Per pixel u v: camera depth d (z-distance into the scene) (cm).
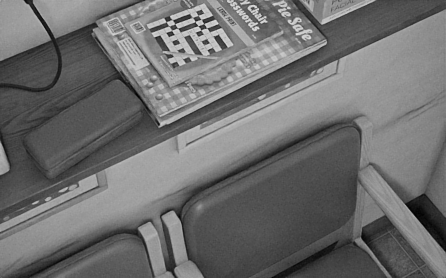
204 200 164.2
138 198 162.7
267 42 112.9
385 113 194.8
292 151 170.8
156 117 106.1
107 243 158.1
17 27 111.8
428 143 223.6
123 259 160.1
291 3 117.5
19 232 149.1
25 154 104.8
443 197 242.6
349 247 203.5
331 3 115.5
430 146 226.0
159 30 113.4
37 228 151.3
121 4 119.4
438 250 176.2
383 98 188.3
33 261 159.1
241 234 175.1
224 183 166.2
